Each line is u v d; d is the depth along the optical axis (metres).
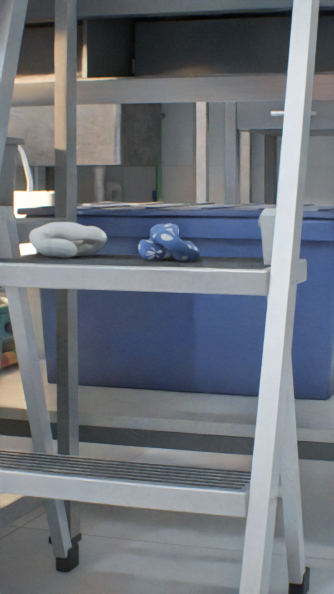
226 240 2.015
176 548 1.820
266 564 1.278
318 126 3.960
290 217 1.344
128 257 1.523
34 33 2.105
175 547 1.825
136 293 2.086
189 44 2.014
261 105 4.017
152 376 2.103
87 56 1.892
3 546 1.822
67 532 1.696
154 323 2.084
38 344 2.455
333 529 1.914
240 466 2.344
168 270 1.360
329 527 1.925
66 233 1.489
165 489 1.301
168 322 2.076
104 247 2.090
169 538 1.872
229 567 1.728
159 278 1.365
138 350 2.103
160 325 2.081
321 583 1.653
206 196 4.090
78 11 1.846
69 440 1.811
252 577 1.261
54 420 1.926
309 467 2.332
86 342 2.134
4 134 1.526
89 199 4.896
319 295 1.980
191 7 1.786
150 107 4.460
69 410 1.808
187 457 2.421
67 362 1.800
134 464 1.397
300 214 1.370
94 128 4.221
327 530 1.909
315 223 1.945
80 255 1.525
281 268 1.333
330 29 1.933
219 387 2.066
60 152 1.809
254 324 2.025
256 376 2.040
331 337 1.993
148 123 4.449
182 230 2.020
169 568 1.724
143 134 4.406
